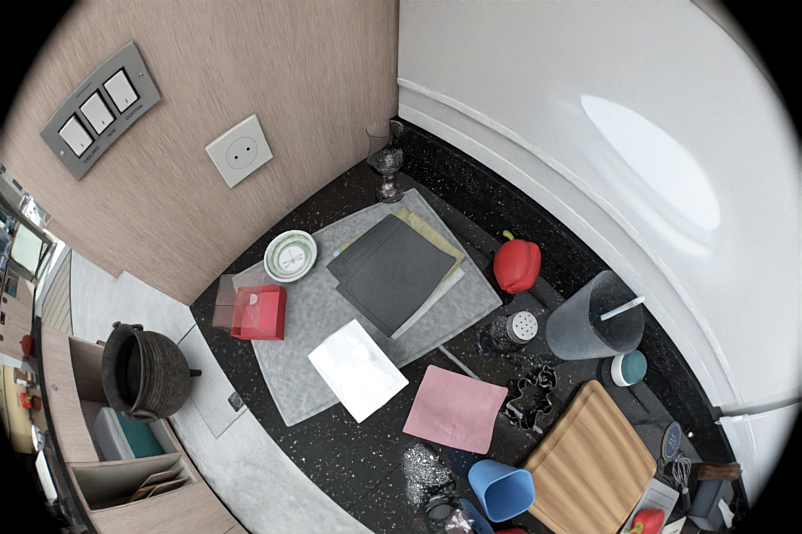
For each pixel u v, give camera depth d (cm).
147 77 11.8
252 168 32.6
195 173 25.8
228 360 34.9
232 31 15.9
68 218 11.4
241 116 25.9
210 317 37.7
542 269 43.1
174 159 21.8
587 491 24.5
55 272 128.5
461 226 46.2
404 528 25.3
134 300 126.1
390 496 27.8
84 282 127.7
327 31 24.6
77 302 118.0
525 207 41.3
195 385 108.7
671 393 31.3
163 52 11.5
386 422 32.6
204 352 117.2
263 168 35.2
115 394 61.3
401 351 36.5
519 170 38.2
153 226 24.3
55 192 8.4
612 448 27.3
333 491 27.7
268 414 32.0
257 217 41.0
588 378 34.7
